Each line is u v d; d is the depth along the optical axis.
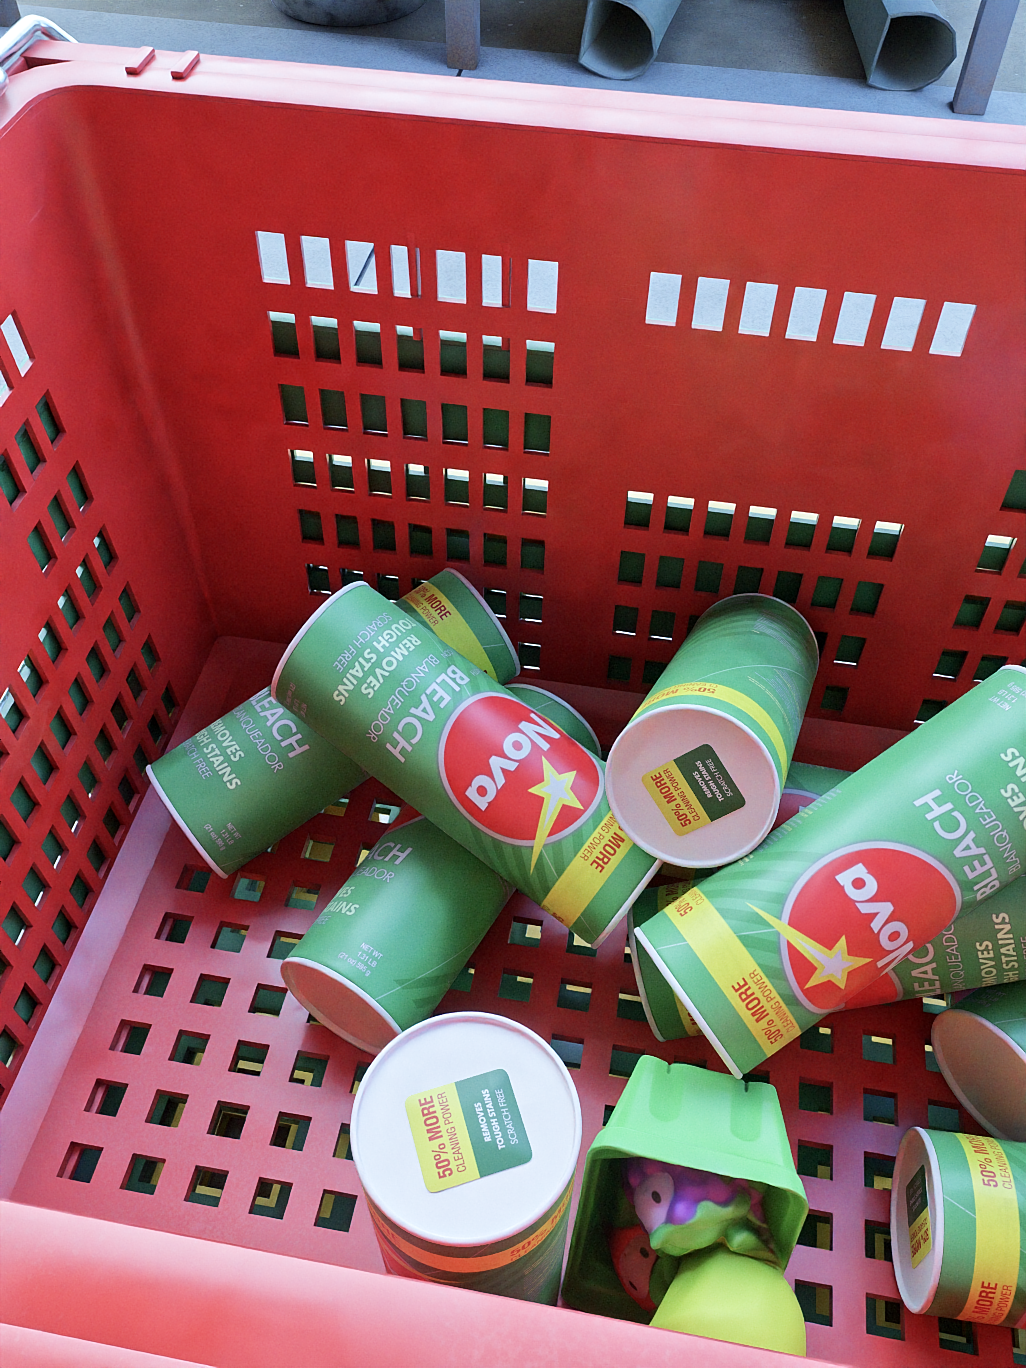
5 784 0.492
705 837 0.456
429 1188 0.332
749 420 0.528
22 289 0.469
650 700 0.468
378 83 0.471
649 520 0.586
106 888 0.586
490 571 0.620
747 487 0.554
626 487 0.566
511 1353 0.187
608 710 0.666
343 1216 0.589
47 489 0.501
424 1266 0.347
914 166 0.439
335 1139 0.514
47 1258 0.196
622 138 0.450
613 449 0.552
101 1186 0.501
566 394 0.535
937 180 0.441
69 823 0.558
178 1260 0.196
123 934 0.576
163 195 0.499
